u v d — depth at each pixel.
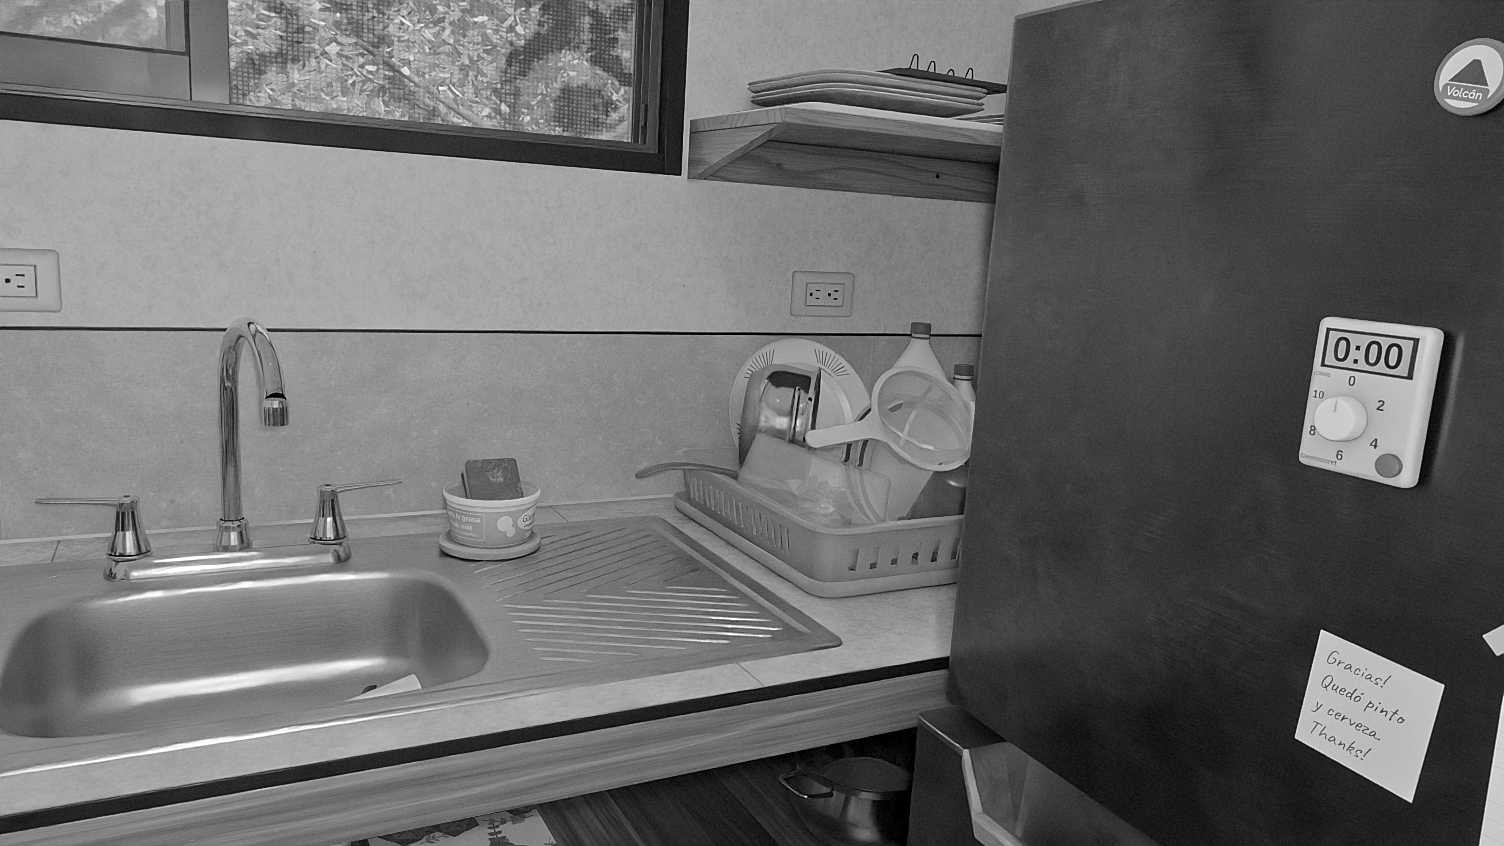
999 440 0.942
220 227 1.304
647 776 0.942
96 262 1.251
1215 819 0.750
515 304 1.491
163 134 1.257
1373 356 0.621
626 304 1.568
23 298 1.217
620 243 1.545
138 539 1.155
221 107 1.297
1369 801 0.652
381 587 1.234
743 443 1.480
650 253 1.570
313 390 1.378
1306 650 0.684
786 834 1.568
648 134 1.554
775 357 1.661
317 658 1.216
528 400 1.514
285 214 1.334
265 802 0.791
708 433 1.659
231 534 1.194
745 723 0.980
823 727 1.024
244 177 1.305
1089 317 0.840
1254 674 0.718
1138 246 0.793
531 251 1.487
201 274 1.304
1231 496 0.729
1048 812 0.927
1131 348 0.802
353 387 1.400
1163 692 0.786
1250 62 0.705
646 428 1.608
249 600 1.177
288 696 1.178
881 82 1.381
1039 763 0.939
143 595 1.128
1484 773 0.594
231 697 1.163
